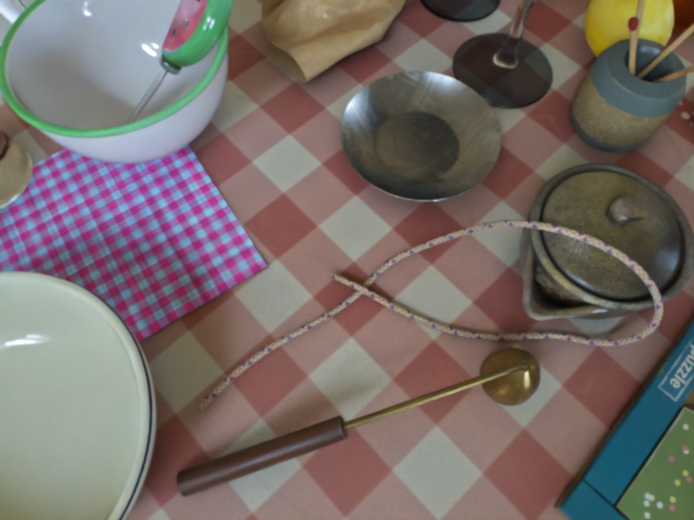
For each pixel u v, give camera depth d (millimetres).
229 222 336
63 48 340
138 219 337
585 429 284
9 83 291
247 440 283
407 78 369
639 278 270
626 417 277
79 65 351
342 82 386
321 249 330
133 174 352
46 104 326
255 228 336
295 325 310
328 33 373
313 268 325
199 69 359
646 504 259
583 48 399
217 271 322
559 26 408
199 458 279
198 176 351
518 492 271
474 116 360
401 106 372
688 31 305
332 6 381
